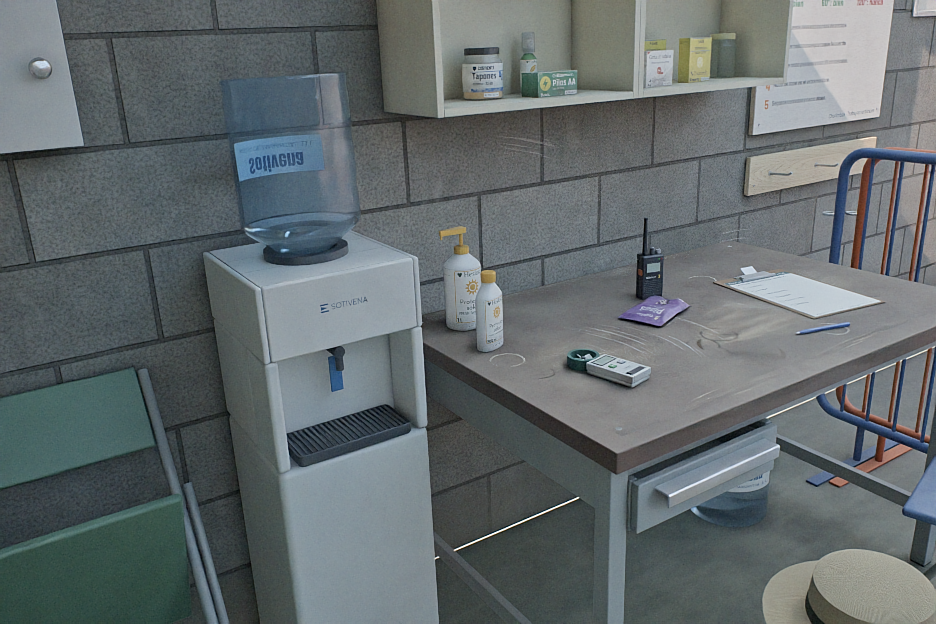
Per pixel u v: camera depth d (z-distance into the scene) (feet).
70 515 5.352
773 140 8.347
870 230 9.787
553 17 6.389
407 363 5.198
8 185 4.668
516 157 6.605
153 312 5.311
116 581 4.757
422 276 6.398
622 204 7.398
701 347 5.403
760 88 7.931
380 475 5.192
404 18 5.307
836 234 8.142
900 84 9.346
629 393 4.764
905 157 7.379
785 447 7.863
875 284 6.555
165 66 4.967
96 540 4.462
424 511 5.474
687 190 7.827
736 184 8.204
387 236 6.131
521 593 6.736
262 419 4.845
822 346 5.339
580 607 6.542
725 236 8.318
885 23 8.778
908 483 8.101
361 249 5.160
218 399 5.717
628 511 4.426
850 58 8.597
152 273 5.243
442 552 6.429
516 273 6.918
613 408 4.582
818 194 9.017
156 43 4.906
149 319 5.308
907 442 7.955
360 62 5.656
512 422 5.278
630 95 6.066
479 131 6.344
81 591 4.647
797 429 9.276
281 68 5.362
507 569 7.047
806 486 8.123
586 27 6.357
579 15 6.396
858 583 4.063
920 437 7.863
